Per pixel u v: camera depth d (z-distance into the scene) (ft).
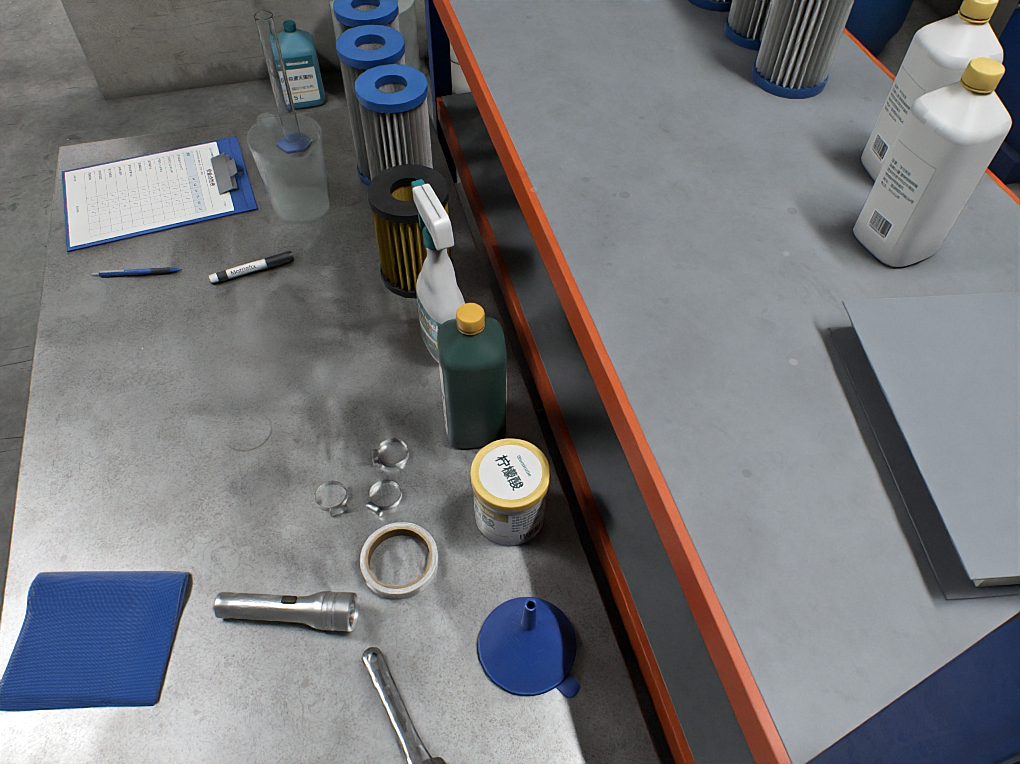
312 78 9.609
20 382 7.195
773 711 2.025
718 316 2.867
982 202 3.290
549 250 3.113
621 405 2.619
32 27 10.966
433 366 3.832
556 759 2.762
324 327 3.974
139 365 3.803
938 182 2.704
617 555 3.205
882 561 2.287
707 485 2.432
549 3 4.249
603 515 3.316
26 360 7.353
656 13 4.204
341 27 4.355
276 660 2.955
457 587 3.143
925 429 2.396
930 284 2.988
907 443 2.367
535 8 4.214
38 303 7.795
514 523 3.093
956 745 1.238
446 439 3.574
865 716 2.022
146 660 2.929
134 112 9.783
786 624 2.167
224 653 2.967
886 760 1.447
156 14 9.312
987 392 2.488
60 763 2.726
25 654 2.933
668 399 2.632
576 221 3.171
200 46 9.736
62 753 2.745
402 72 3.930
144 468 3.453
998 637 1.098
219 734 2.792
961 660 1.185
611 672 2.950
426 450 3.536
